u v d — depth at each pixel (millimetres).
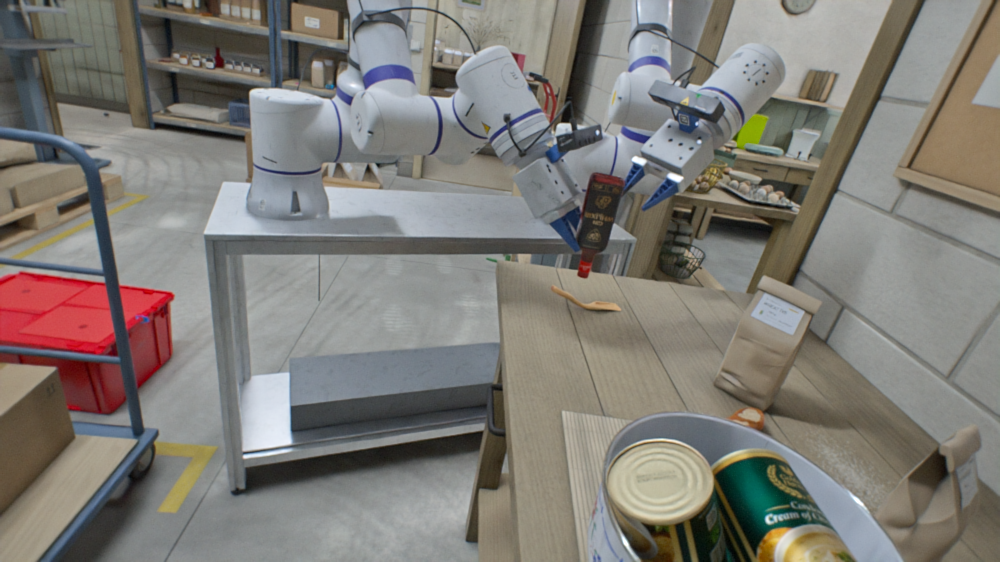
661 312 1029
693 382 814
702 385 810
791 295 732
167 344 1836
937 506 467
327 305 2402
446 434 1616
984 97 783
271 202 1185
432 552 1360
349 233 1197
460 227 1361
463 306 2616
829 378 900
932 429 805
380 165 4848
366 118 761
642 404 738
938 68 877
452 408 1667
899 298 895
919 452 746
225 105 5021
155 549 1245
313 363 1612
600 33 3377
